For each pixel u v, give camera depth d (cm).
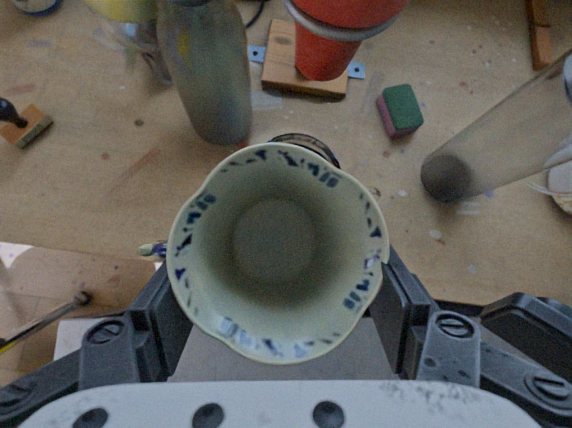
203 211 11.2
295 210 16.5
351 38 20.1
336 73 26.7
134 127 47.7
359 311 11.1
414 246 46.8
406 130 48.7
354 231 12.2
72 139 46.5
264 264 16.3
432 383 6.0
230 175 11.2
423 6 57.0
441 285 45.8
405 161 49.9
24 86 47.8
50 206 44.1
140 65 50.1
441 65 54.5
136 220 44.6
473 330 8.2
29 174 44.9
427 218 48.0
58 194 44.6
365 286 11.4
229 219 14.9
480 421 5.2
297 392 5.9
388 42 54.7
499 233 48.3
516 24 57.7
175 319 10.8
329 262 14.4
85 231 43.7
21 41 49.5
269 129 49.3
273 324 12.3
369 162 49.3
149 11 33.4
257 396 5.8
